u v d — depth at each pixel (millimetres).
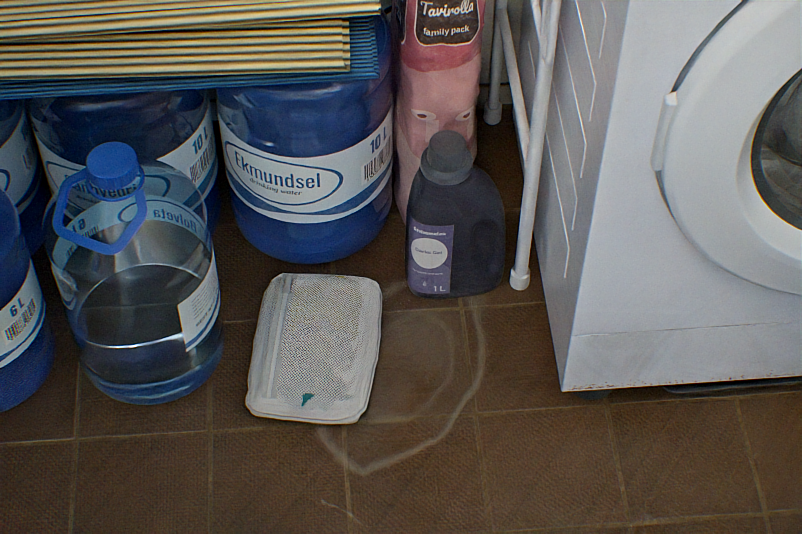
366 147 1661
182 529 1573
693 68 1229
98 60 1402
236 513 1586
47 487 1604
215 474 1615
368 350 1713
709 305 1521
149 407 1669
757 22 1168
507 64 1733
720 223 1359
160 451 1633
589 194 1393
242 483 1609
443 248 1685
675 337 1564
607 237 1415
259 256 1808
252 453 1632
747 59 1193
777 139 1554
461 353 1719
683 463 1628
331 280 1733
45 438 1642
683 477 1617
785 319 1554
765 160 1420
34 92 1412
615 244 1425
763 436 1650
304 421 1638
